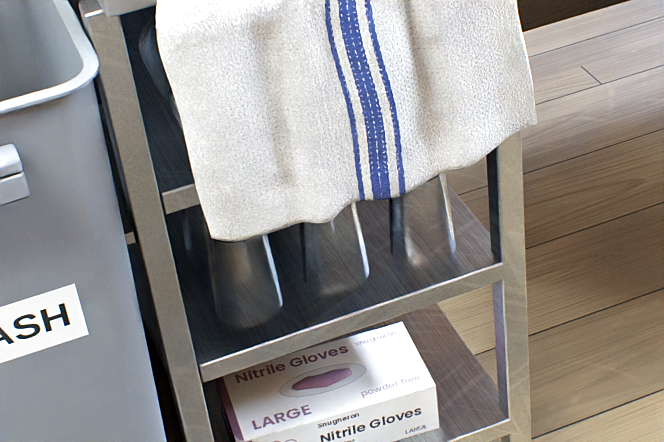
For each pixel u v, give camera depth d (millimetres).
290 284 1527
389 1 1167
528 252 2107
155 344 1854
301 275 1538
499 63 1259
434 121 1265
